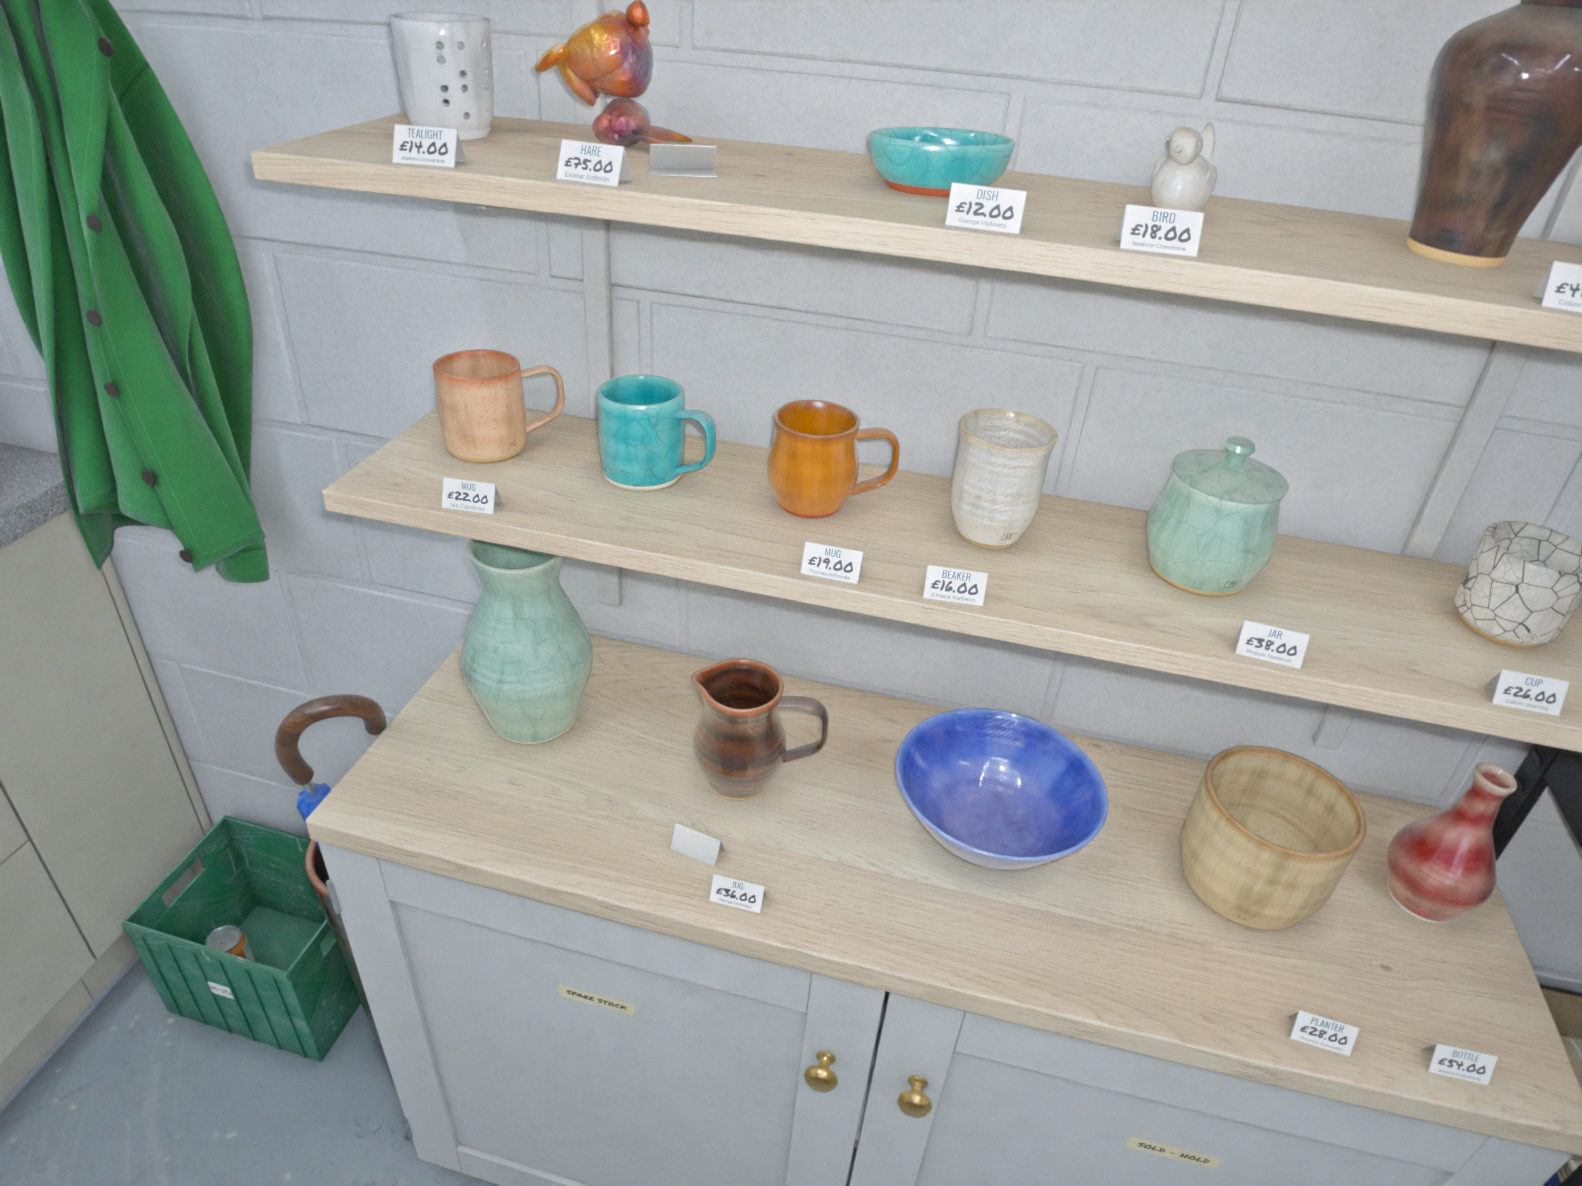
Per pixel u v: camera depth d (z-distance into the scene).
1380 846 1.041
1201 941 0.929
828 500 0.908
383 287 1.082
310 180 0.755
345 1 0.926
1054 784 1.035
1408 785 1.093
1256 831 1.027
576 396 1.095
